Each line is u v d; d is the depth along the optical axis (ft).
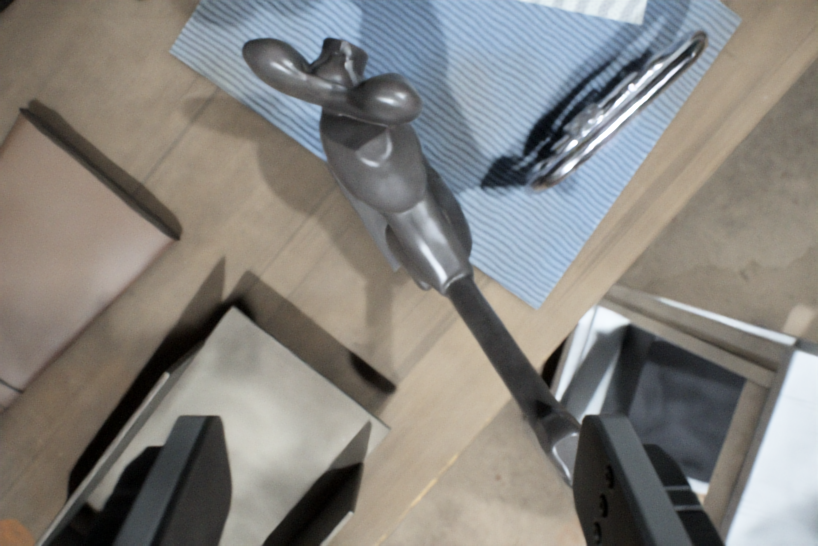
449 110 1.121
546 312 1.186
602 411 3.401
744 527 1.773
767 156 3.799
